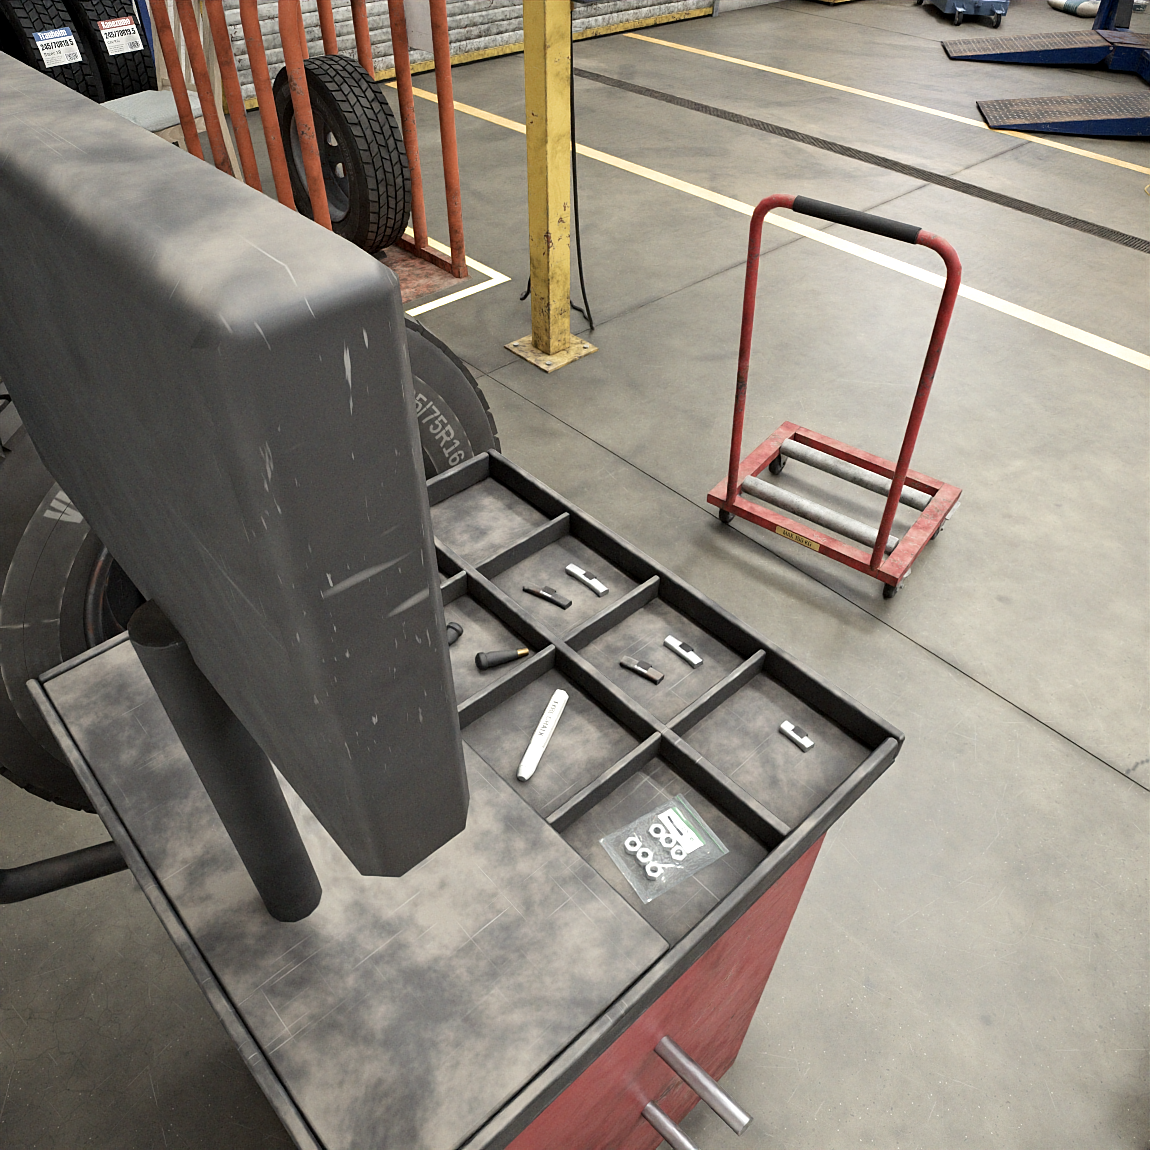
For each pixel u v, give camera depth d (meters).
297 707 0.314
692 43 6.611
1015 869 1.684
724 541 2.383
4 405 0.809
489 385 2.955
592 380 2.983
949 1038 1.457
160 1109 1.368
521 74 5.892
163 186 0.255
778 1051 1.444
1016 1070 1.418
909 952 1.566
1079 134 5.117
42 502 0.825
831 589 2.252
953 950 1.568
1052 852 1.710
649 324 3.277
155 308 0.221
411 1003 0.632
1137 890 1.649
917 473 2.381
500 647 0.932
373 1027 0.619
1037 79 6.044
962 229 3.993
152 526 0.370
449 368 1.099
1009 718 1.951
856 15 7.514
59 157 0.276
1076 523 2.452
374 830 0.358
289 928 0.671
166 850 0.718
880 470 2.412
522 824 0.740
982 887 1.657
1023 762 1.865
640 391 2.934
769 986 1.522
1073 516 2.475
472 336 3.202
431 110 5.269
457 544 1.051
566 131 2.615
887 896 1.644
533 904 0.688
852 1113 1.374
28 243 0.297
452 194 3.313
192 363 0.213
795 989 1.518
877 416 2.838
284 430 0.225
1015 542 2.390
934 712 1.963
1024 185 4.442
